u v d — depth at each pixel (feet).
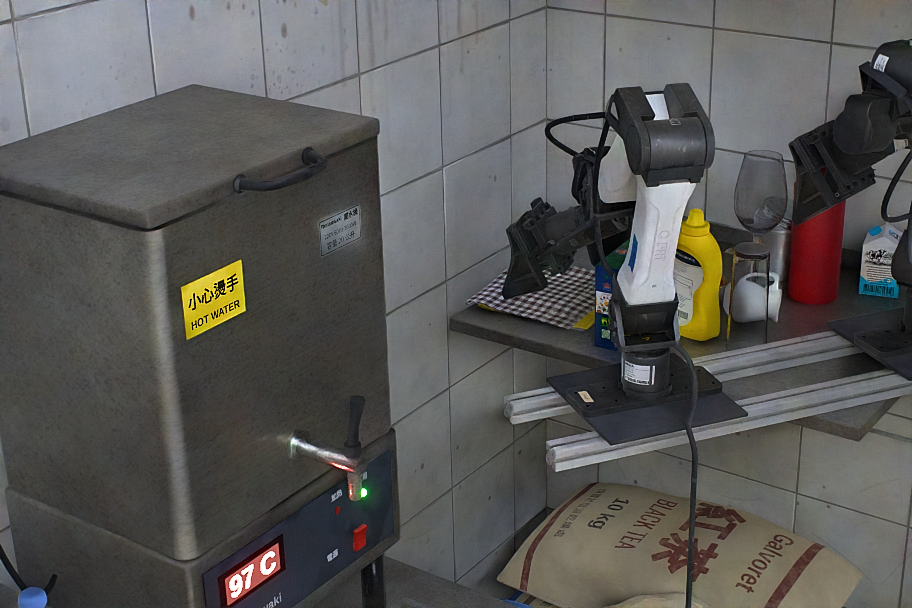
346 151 5.596
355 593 6.713
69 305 5.223
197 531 5.358
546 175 9.055
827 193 6.382
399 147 7.721
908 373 6.581
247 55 6.641
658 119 5.943
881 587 8.623
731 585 7.829
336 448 5.621
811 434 8.544
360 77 7.337
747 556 7.987
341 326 5.802
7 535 6.086
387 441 6.236
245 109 5.882
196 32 6.352
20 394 5.593
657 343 6.298
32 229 5.197
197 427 5.238
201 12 6.351
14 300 5.407
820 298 7.563
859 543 8.608
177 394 5.121
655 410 6.319
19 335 5.464
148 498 5.343
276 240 5.372
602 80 8.549
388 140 7.631
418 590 6.723
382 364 6.086
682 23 8.135
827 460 8.541
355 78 7.302
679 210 5.905
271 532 5.701
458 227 8.337
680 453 9.136
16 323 5.449
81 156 5.374
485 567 9.432
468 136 8.224
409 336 8.169
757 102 8.028
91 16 5.865
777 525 8.311
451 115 8.046
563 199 8.994
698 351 7.114
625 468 9.429
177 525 5.313
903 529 8.407
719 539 8.131
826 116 7.832
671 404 6.365
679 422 6.216
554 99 8.784
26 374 5.525
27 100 5.697
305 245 5.514
